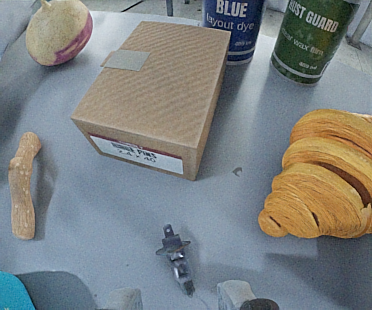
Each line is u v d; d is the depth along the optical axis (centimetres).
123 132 12.2
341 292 11.5
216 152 17.4
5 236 13.9
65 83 22.0
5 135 18.9
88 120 12.5
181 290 12.6
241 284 7.5
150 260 13.6
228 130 18.4
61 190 16.0
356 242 13.3
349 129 10.9
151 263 13.5
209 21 19.0
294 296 11.9
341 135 11.4
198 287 12.7
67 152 17.7
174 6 173.8
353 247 13.1
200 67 14.4
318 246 13.5
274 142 17.7
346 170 11.1
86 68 23.0
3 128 19.3
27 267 12.8
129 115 12.5
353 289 11.5
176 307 12.0
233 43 19.9
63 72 22.9
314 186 11.7
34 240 13.9
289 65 19.6
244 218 14.8
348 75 22.2
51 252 13.6
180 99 13.0
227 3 16.2
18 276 12.4
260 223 13.6
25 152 15.1
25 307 9.6
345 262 12.6
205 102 12.9
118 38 25.6
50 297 11.9
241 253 13.7
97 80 14.2
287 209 12.4
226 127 18.5
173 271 12.3
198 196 15.7
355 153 10.7
